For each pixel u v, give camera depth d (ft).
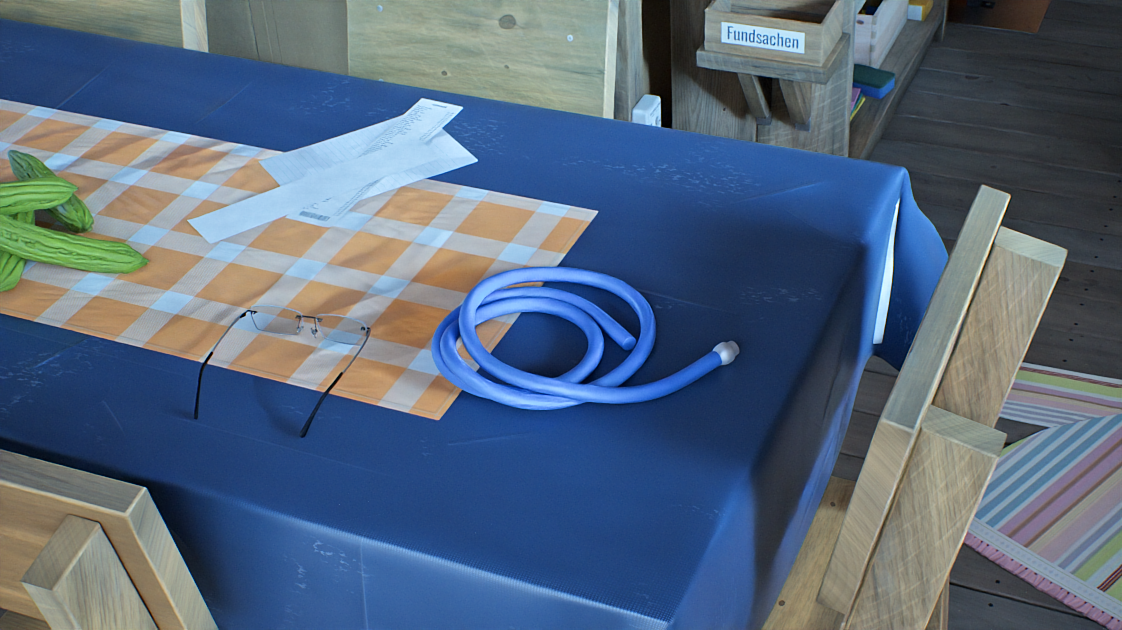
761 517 4.692
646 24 9.991
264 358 5.097
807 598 5.527
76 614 4.113
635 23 9.457
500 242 5.573
